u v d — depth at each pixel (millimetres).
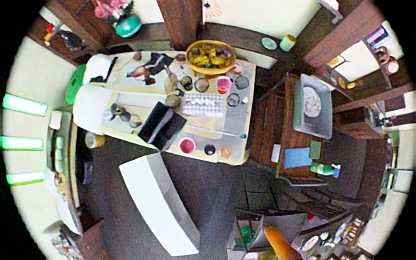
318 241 692
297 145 734
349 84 723
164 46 1198
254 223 1318
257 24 713
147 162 1111
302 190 1468
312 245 672
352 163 1484
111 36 796
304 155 726
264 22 669
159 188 1105
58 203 672
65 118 855
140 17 711
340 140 1527
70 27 311
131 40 786
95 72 717
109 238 1363
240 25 773
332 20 243
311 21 443
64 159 813
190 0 420
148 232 1415
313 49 514
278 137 1024
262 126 1393
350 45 283
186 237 1040
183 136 800
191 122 808
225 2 567
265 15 598
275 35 765
